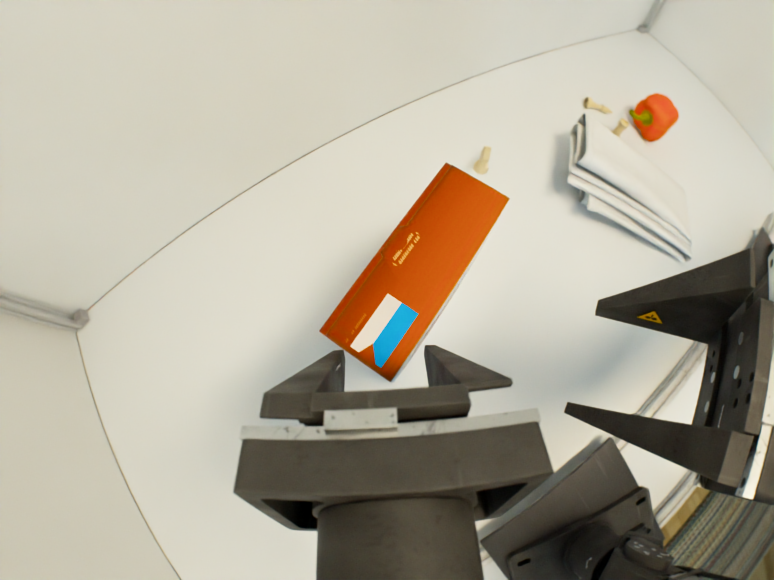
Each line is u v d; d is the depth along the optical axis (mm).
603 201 370
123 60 190
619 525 265
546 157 430
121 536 265
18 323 280
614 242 392
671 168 423
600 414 136
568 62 493
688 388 332
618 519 267
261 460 92
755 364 71
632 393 338
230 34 235
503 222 405
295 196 428
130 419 356
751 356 75
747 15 274
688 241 357
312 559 307
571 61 494
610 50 510
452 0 318
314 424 107
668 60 512
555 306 373
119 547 250
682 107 466
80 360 375
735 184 414
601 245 391
